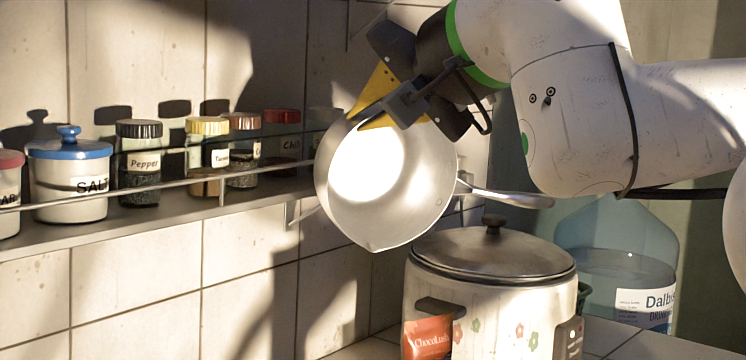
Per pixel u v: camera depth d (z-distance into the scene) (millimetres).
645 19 2444
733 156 716
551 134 705
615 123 692
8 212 789
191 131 1015
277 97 1239
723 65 721
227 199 1040
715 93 701
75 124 977
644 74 714
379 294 1538
